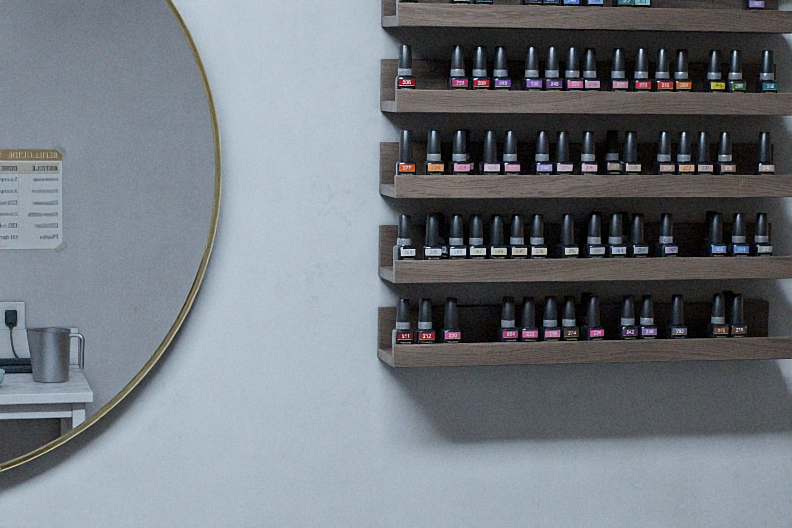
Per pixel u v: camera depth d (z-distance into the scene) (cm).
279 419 273.1
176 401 269.6
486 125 275.8
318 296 272.7
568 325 273.6
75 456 267.1
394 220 274.1
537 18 265.7
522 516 282.7
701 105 272.2
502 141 276.6
